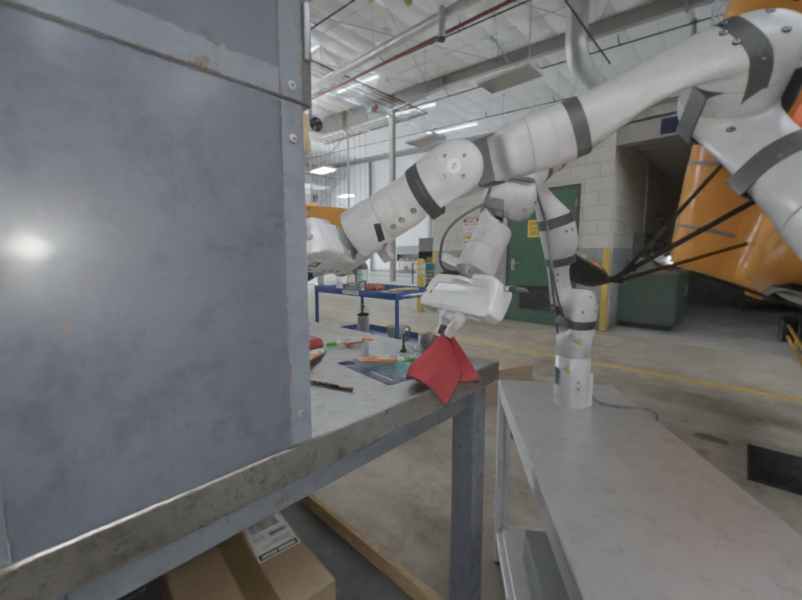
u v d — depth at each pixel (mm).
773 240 1066
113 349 299
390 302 8894
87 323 286
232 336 369
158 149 312
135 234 305
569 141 423
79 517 291
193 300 340
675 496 636
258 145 374
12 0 245
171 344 330
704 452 2024
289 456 427
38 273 264
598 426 901
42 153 262
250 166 370
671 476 694
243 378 380
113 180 292
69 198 274
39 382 269
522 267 6100
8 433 259
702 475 697
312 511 1253
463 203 6816
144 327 314
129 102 295
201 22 329
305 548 794
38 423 270
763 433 2240
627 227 5872
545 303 5910
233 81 353
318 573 731
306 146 432
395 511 1560
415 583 925
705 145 415
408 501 1624
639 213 6432
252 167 371
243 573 732
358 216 499
